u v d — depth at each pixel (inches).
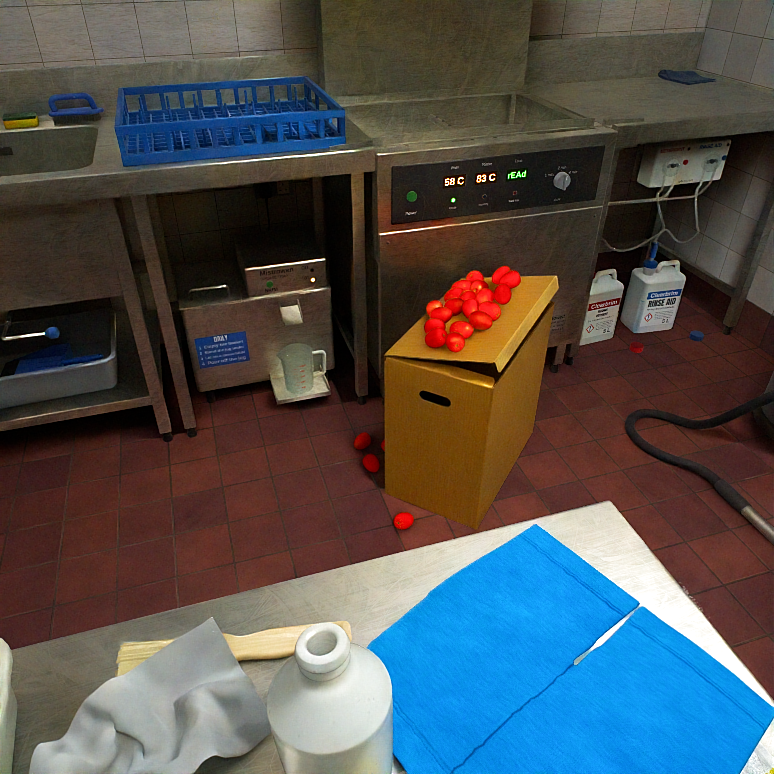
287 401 87.48
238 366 88.99
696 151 86.93
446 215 75.66
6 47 77.58
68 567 68.80
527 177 76.04
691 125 79.84
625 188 115.26
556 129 77.37
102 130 77.93
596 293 98.93
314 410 90.68
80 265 68.86
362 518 74.25
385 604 23.72
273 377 91.71
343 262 95.05
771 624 62.86
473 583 24.23
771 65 92.54
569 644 22.04
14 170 80.33
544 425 87.76
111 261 69.60
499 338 63.52
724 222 105.70
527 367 71.95
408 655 21.84
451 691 20.86
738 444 84.41
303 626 22.62
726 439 85.23
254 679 21.39
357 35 84.66
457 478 69.92
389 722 16.40
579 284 87.65
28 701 20.82
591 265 89.50
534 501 76.30
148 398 80.49
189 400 82.34
